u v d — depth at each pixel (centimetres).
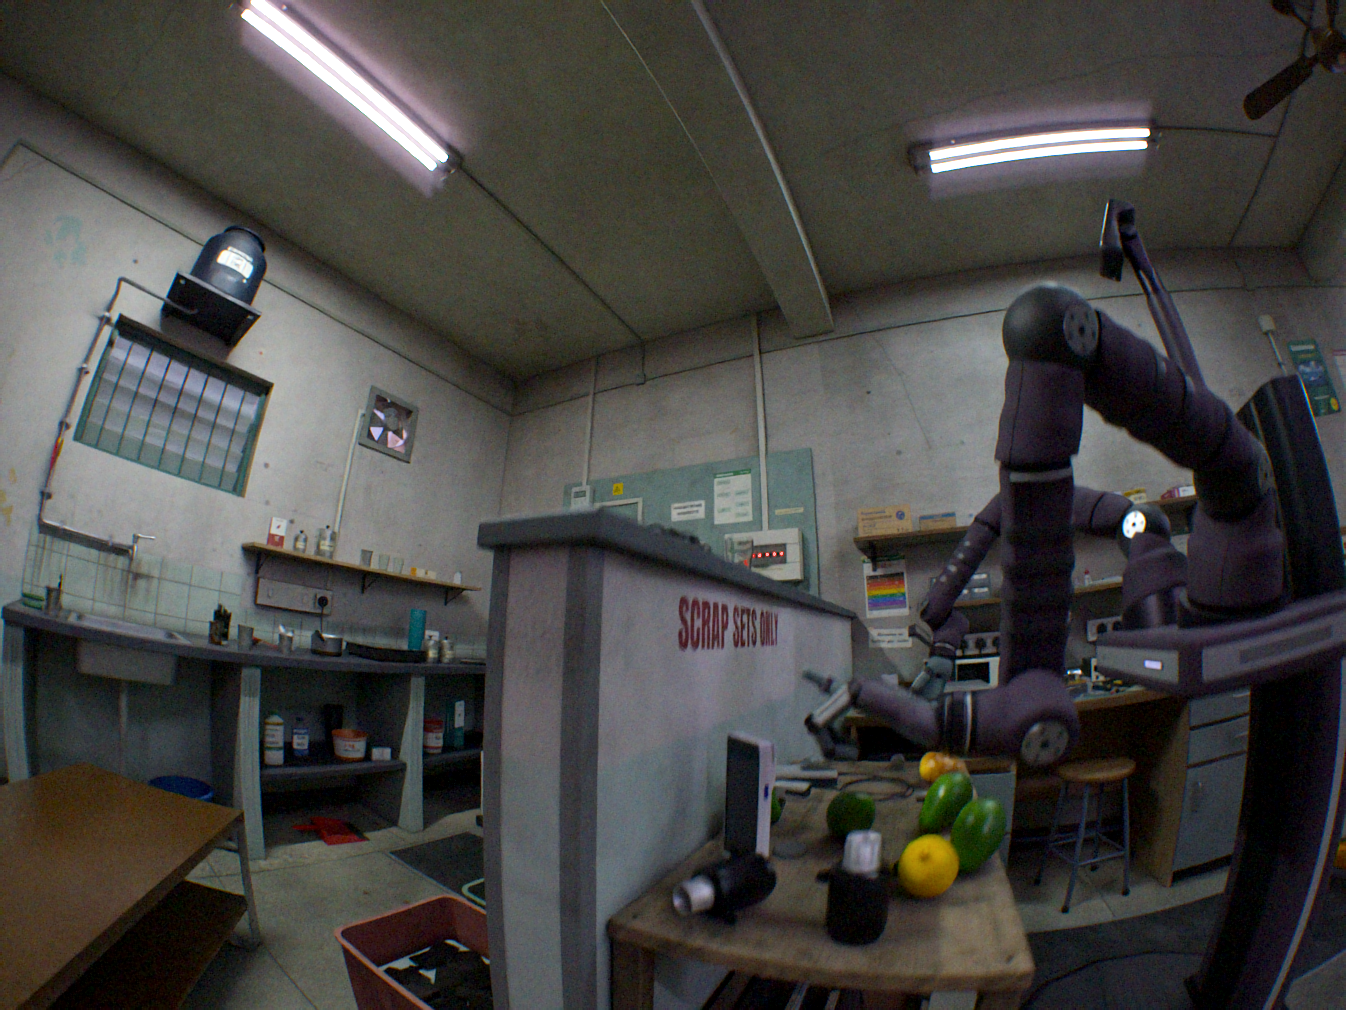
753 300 274.5
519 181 192.1
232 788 129.0
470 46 126.0
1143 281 57.2
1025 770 155.2
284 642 157.8
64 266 97.3
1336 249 75.2
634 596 49.9
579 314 291.7
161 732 129.0
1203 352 151.1
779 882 44.0
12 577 80.3
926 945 27.5
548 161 182.4
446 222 212.5
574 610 42.8
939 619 103.1
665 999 42.9
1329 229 74.5
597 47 131.8
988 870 37.7
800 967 28.2
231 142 137.4
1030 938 86.3
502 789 41.6
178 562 151.9
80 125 82.7
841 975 26.5
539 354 335.6
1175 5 53.1
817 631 137.2
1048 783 148.1
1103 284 186.5
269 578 192.8
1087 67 98.9
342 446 238.2
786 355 268.8
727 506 260.2
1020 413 36.5
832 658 159.4
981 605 185.6
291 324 211.2
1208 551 35.8
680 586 59.7
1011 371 37.8
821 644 141.7
